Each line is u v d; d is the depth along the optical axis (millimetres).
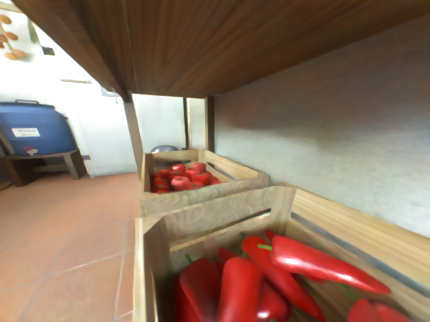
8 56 1003
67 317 333
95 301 363
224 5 183
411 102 231
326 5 184
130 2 178
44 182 1124
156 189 540
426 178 230
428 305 175
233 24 218
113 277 420
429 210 232
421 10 194
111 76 288
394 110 248
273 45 277
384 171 270
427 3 182
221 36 248
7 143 1193
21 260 475
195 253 276
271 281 214
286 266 198
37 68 1127
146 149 1282
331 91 323
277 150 484
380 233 202
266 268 225
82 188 1013
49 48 862
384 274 209
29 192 957
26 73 1113
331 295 236
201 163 717
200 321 183
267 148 523
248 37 251
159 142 1315
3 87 1089
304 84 373
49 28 225
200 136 1134
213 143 882
